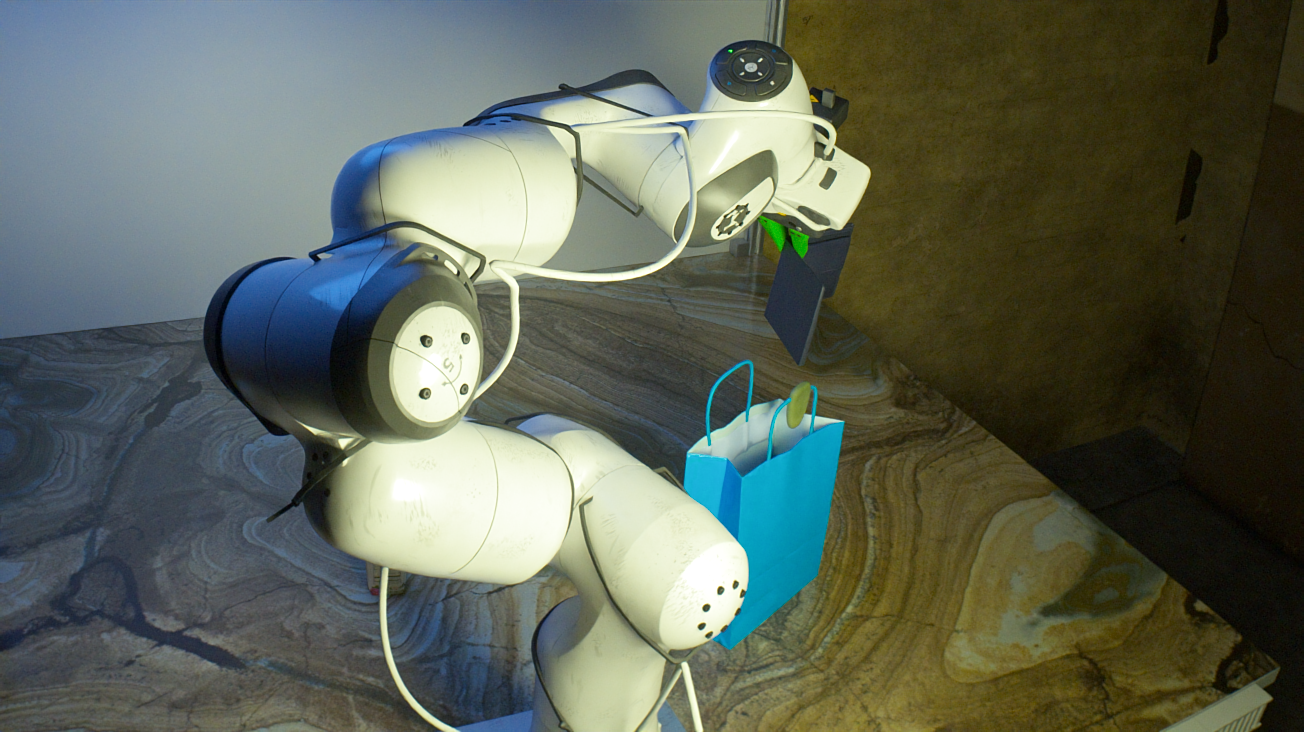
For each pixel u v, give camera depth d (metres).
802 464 1.307
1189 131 2.916
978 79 2.586
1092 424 3.125
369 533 0.744
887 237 2.630
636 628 0.866
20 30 1.754
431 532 0.761
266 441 1.648
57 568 1.363
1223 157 2.916
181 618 1.297
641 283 2.163
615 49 2.094
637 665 0.921
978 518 1.500
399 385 0.679
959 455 1.643
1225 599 2.484
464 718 1.175
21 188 1.823
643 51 2.113
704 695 1.210
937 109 2.568
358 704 1.188
